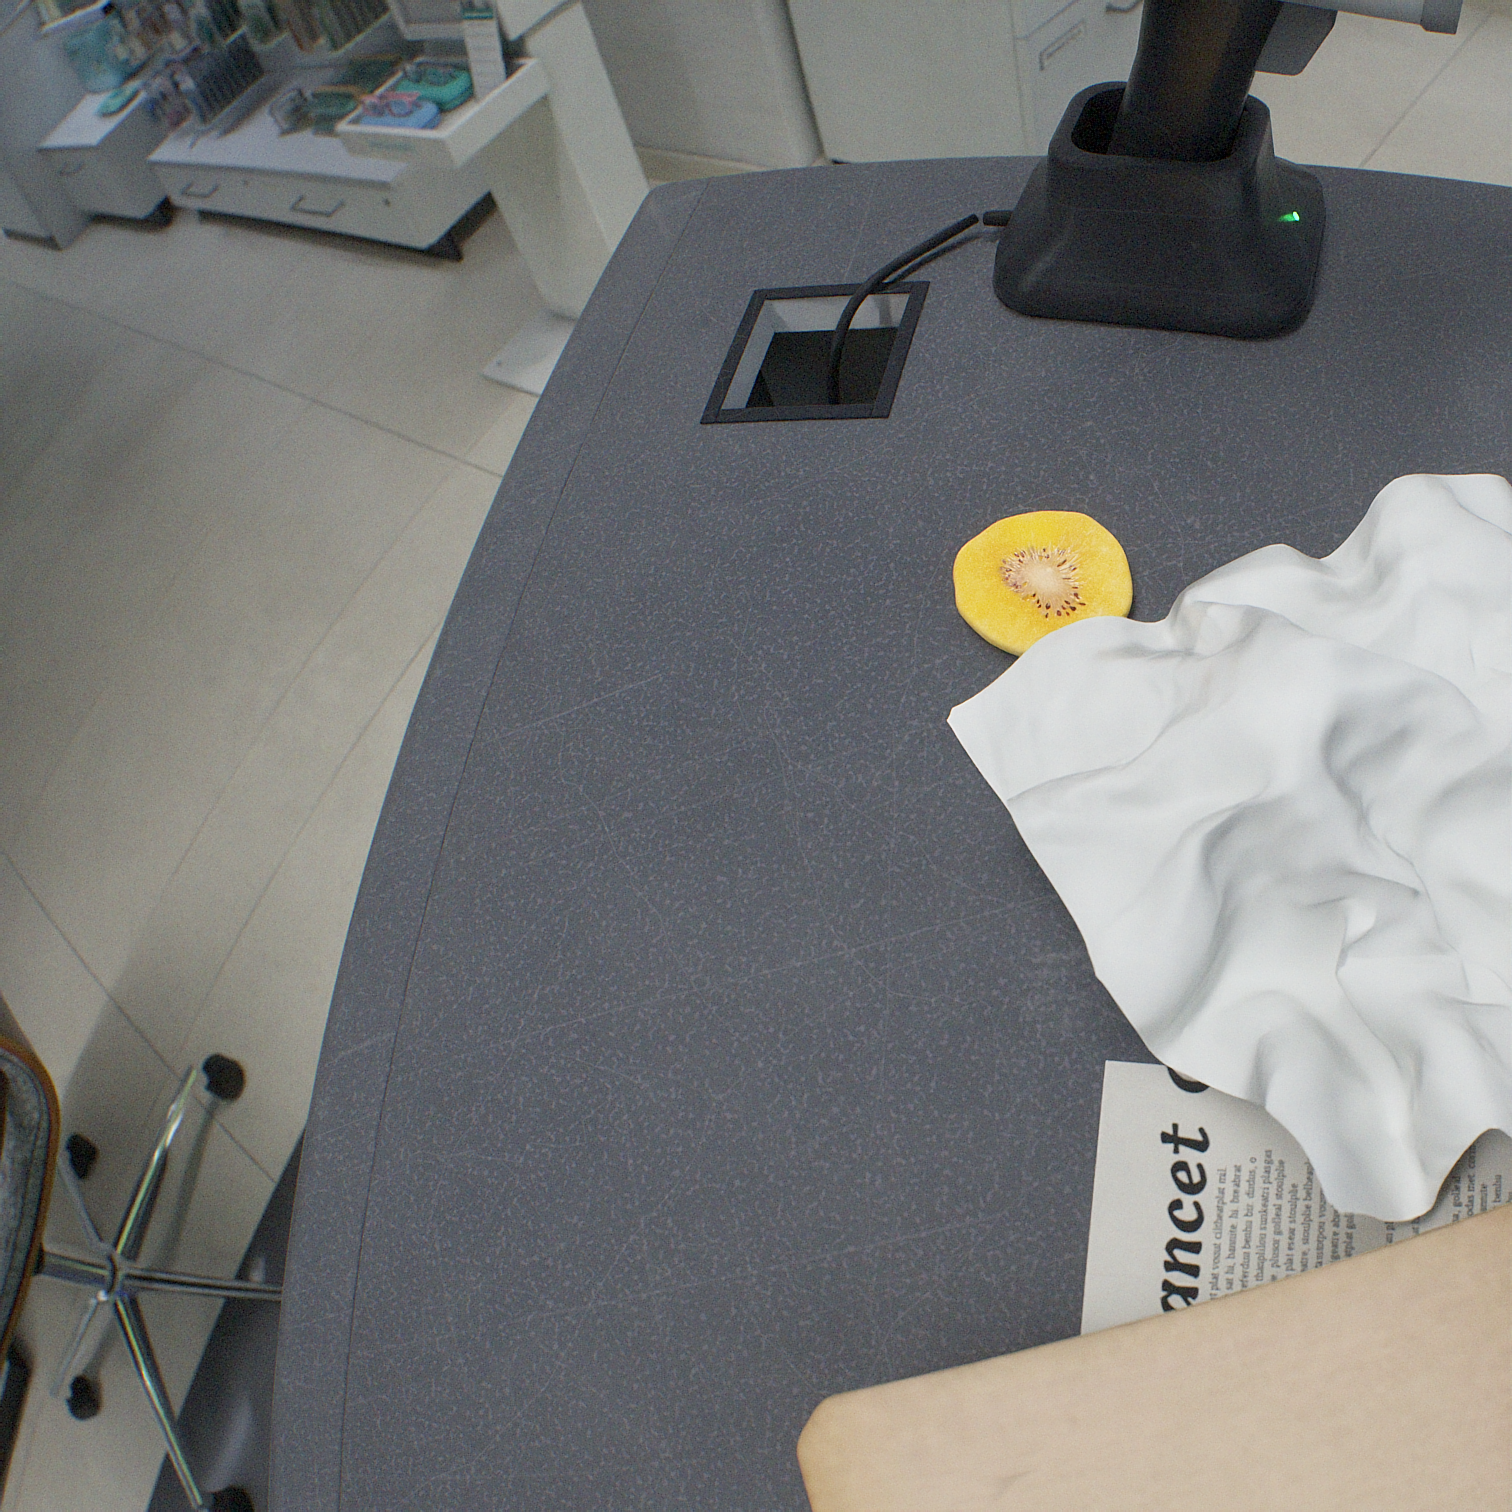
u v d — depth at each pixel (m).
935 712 0.344
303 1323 0.278
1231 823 0.281
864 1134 0.303
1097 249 0.378
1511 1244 0.259
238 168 1.697
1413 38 2.036
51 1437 1.090
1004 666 0.350
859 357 0.527
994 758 0.334
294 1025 1.330
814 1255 0.292
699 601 0.359
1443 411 0.385
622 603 0.360
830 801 0.335
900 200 0.428
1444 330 0.399
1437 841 0.309
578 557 0.367
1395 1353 0.251
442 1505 0.263
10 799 1.459
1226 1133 0.303
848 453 0.379
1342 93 1.948
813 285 0.410
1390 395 0.387
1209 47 0.313
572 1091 0.305
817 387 0.546
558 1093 0.305
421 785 0.338
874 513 0.370
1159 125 0.345
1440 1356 0.251
